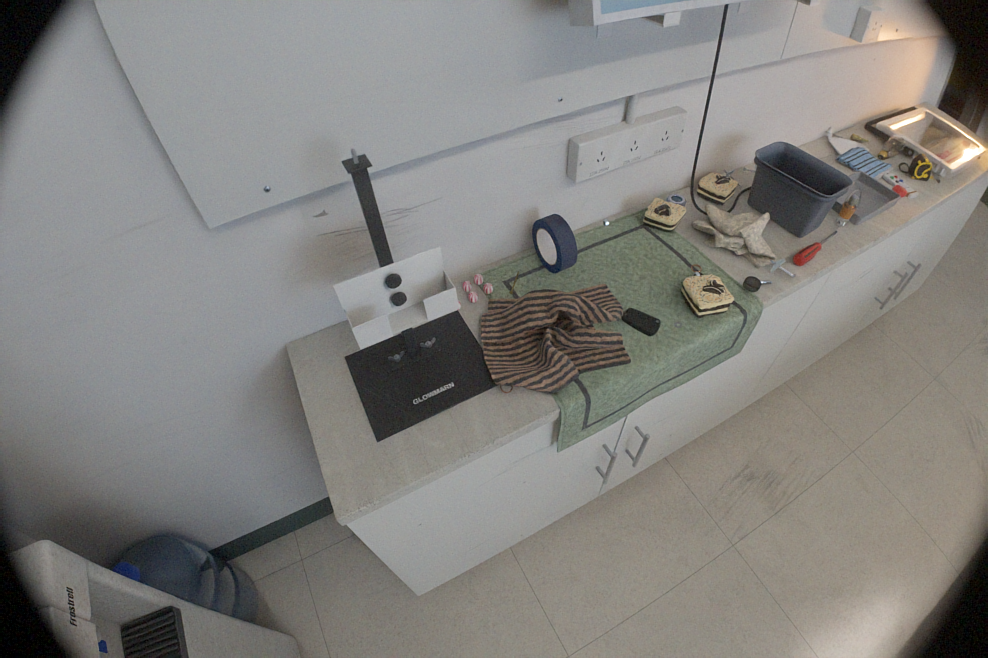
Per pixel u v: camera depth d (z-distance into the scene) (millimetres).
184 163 576
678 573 1328
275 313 866
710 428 1522
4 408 694
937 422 1560
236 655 889
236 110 566
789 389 1701
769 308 1008
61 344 688
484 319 918
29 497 845
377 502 717
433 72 656
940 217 1300
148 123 559
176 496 1077
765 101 1115
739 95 1056
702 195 1157
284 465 1199
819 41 984
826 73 1152
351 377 865
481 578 1353
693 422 1354
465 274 1027
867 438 1550
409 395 825
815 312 1224
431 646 1240
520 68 714
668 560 1354
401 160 729
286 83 574
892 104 1440
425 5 587
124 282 681
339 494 723
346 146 671
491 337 889
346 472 746
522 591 1324
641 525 1426
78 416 792
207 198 622
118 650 685
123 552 1122
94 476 905
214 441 1015
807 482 1471
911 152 1259
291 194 680
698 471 1525
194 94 529
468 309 960
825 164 1010
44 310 638
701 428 1457
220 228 706
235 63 529
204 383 893
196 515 1165
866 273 1239
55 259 602
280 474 1218
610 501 1480
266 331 884
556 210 1036
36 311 632
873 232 1061
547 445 922
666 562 1351
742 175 1225
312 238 798
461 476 828
